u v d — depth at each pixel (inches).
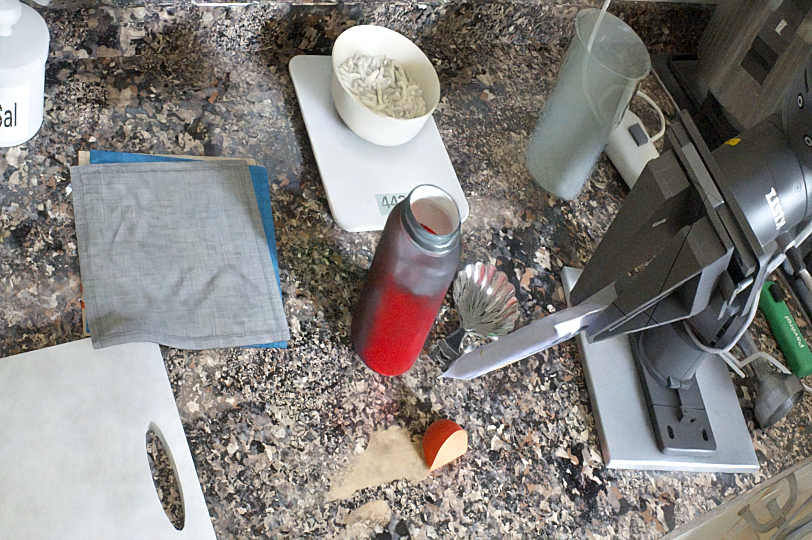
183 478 26.65
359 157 37.58
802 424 39.43
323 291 33.62
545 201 41.69
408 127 36.64
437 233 31.44
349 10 41.23
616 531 32.14
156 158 34.14
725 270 21.44
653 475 34.38
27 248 29.63
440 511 29.95
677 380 36.03
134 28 36.05
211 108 37.00
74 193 31.67
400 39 39.56
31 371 26.64
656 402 35.50
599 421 34.50
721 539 49.05
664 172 21.68
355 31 38.66
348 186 36.34
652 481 34.18
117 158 33.39
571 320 21.93
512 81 46.39
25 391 26.18
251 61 39.66
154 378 28.26
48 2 30.99
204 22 37.64
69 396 26.69
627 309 21.84
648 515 33.12
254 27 39.16
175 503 26.53
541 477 32.35
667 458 34.50
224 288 31.78
